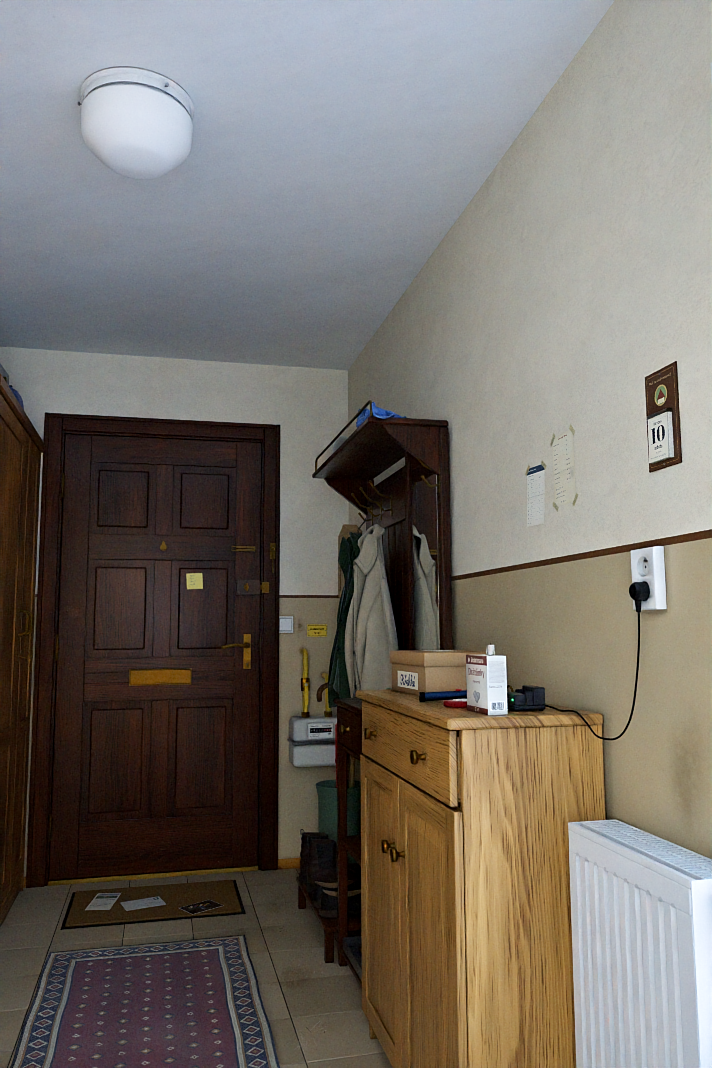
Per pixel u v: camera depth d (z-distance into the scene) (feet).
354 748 8.509
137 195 8.276
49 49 6.187
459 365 8.619
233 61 6.330
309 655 13.210
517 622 7.078
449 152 7.558
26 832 11.953
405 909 6.243
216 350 12.890
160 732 12.546
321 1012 7.942
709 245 4.676
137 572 12.754
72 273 10.077
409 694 7.283
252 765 12.805
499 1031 5.175
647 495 5.224
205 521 13.089
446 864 5.386
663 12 5.160
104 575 12.635
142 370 13.123
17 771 11.028
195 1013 7.886
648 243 5.275
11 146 7.425
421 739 5.953
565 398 6.332
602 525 5.752
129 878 12.188
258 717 12.911
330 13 5.841
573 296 6.242
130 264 9.838
